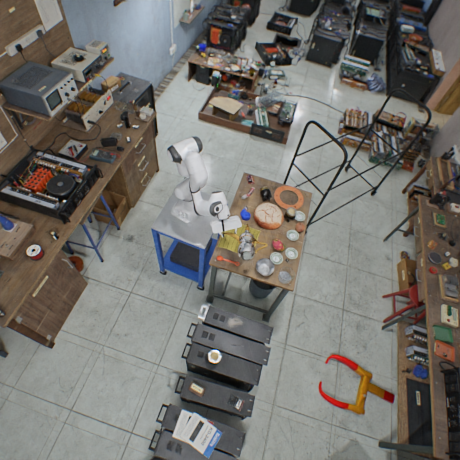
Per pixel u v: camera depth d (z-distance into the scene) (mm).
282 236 2370
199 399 2017
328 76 5317
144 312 2755
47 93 2022
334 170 4038
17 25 2065
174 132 4078
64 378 2399
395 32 5809
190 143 1763
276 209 2391
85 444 2189
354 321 2937
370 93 5181
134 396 2391
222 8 5243
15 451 2112
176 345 2635
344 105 4888
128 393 2397
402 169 4213
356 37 5389
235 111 4095
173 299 2851
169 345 2628
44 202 2142
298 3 6405
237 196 2533
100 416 2292
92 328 2628
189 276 2773
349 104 4921
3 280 1937
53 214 2182
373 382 2653
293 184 3814
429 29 5918
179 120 4221
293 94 4884
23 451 2119
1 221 1966
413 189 3724
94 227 3164
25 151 2494
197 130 4151
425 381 2434
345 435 2410
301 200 2565
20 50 2088
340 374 2659
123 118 2848
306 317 2905
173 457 1833
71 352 2506
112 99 2948
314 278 3139
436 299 2286
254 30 5939
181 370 2532
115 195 3139
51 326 2380
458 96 4836
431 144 4504
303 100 4826
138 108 2995
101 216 3110
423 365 2502
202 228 2293
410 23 5742
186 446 1870
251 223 2402
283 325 2838
